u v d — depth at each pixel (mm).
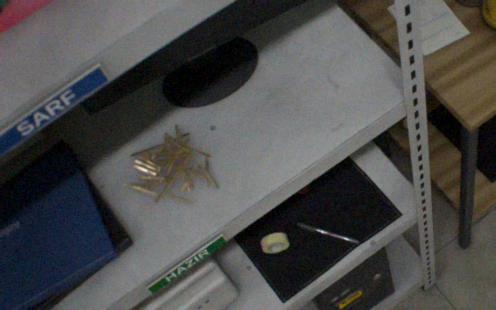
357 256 1492
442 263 2032
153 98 1175
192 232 1060
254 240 1523
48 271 1000
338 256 1492
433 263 1850
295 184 1102
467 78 1419
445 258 2038
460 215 1861
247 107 1149
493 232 2059
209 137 1130
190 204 1081
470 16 1486
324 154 1098
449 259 2035
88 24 685
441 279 2011
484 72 1422
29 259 1011
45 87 656
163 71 1087
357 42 1186
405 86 1087
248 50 1188
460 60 1439
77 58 667
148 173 1108
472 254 2036
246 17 1092
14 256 1016
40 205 1050
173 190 1094
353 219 1525
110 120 1164
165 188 1086
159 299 1329
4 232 1035
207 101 1153
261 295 1469
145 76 1074
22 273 1002
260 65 1183
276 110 1141
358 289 1701
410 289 1905
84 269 998
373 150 1595
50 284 991
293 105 1142
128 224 1075
